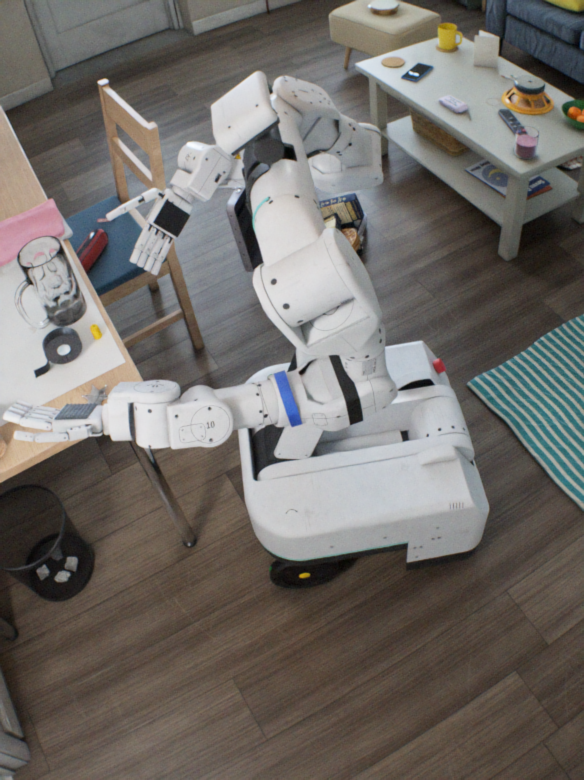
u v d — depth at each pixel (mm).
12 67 3674
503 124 2327
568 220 2635
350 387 1141
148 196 1376
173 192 1402
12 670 1783
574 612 1706
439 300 2442
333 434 1811
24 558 2002
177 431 1096
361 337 1021
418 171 2926
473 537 1688
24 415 1120
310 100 1195
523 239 2592
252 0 4137
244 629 1800
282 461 1670
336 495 1594
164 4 4104
